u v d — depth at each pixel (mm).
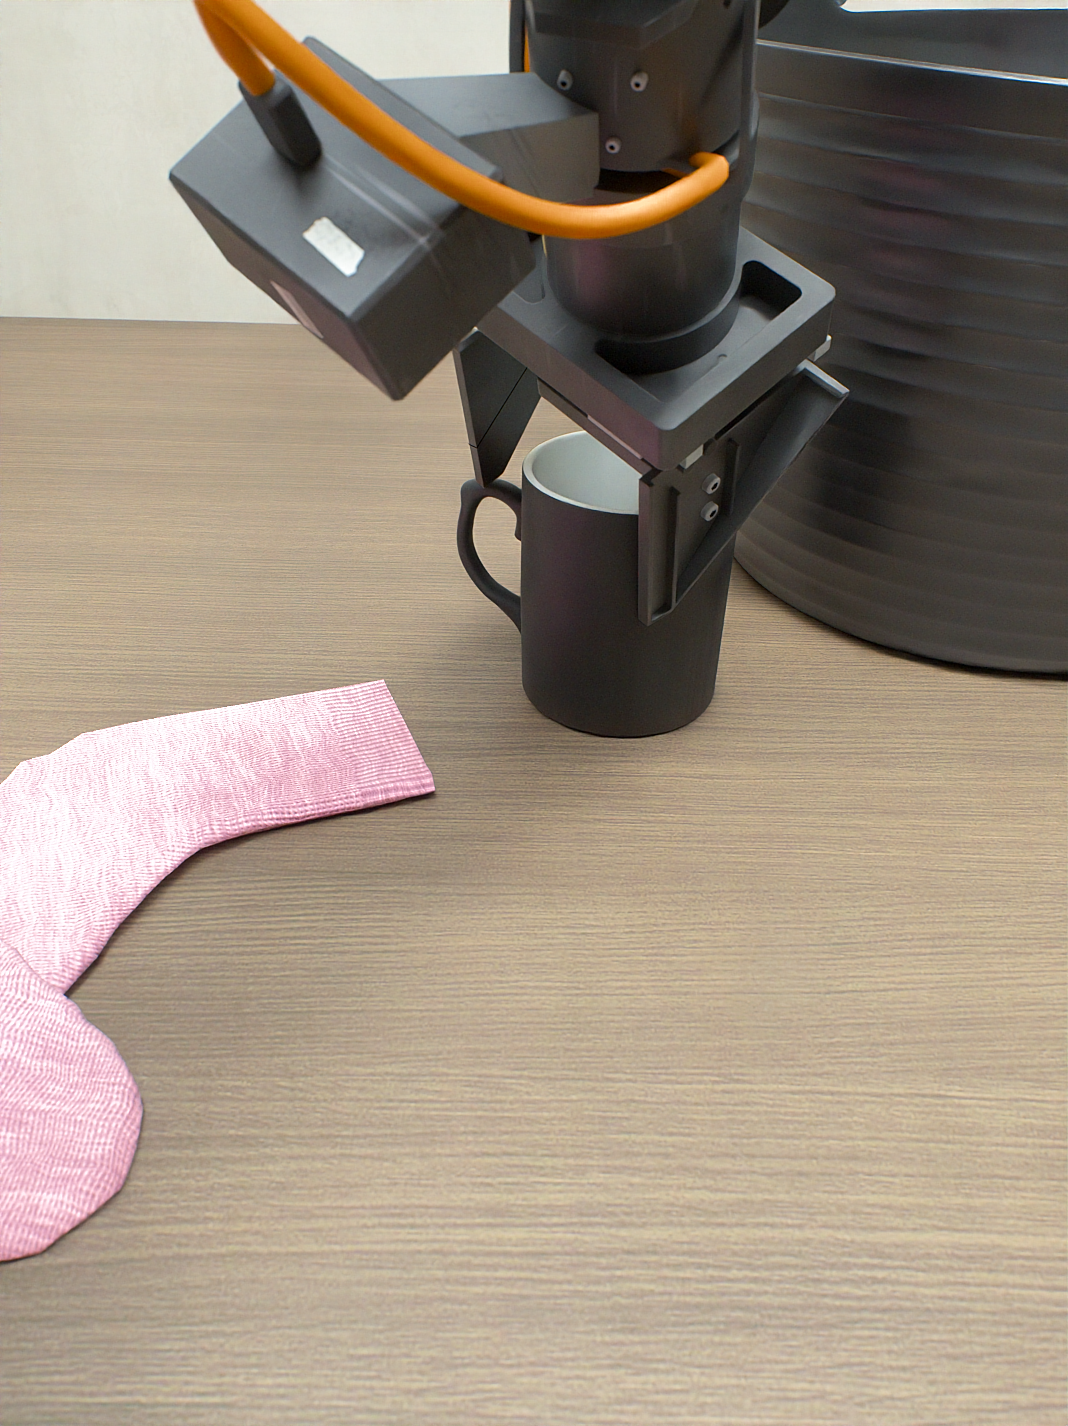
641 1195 311
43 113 947
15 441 713
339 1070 341
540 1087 338
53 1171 304
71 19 911
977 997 369
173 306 1026
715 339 367
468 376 415
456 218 251
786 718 491
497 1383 271
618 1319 284
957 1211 309
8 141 959
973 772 464
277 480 675
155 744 454
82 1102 320
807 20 609
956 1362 277
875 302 443
